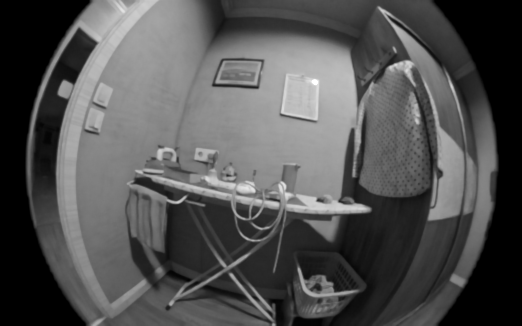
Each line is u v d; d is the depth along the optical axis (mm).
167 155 887
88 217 273
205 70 986
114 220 438
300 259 829
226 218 911
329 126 914
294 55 959
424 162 284
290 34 977
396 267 321
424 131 282
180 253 910
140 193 441
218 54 992
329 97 926
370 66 673
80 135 230
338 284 627
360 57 781
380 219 544
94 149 319
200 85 978
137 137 584
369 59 666
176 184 494
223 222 910
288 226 890
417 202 331
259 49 976
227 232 905
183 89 891
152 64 521
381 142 556
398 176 415
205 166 937
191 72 914
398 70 369
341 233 867
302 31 975
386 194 479
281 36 978
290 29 982
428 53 334
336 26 929
